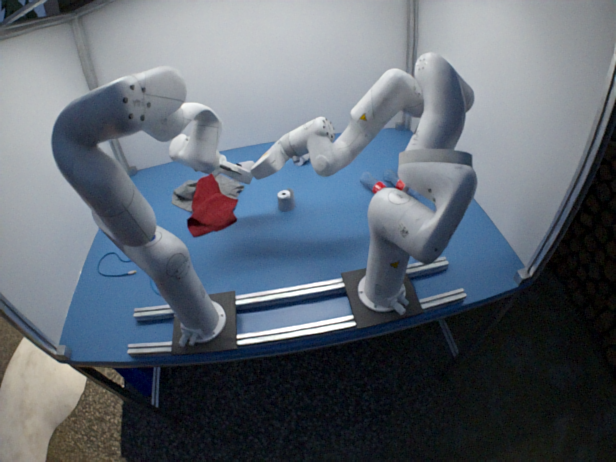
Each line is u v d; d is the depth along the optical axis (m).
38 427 1.092
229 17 1.022
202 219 1.065
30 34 0.564
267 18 1.056
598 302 1.310
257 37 1.111
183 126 0.548
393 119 1.498
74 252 0.916
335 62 1.246
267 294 0.801
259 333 0.717
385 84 0.583
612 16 0.267
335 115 1.442
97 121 0.310
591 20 0.323
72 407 1.289
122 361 0.687
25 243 0.643
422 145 0.499
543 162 0.657
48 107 0.756
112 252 0.995
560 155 0.582
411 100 0.597
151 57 1.064
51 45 0.700
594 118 0.407
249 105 1.335
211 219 1.078
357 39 1.175
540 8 0.451
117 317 0.793
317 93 1.346
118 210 0.400
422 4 0.998
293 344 0.721
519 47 0.598
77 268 0.921
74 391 1.355
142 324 0.776
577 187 0.513
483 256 0.863
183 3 0.928
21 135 0.623
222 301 0.784
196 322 0.655
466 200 0.466
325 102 1.385
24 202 0.651
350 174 1.228
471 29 0.776
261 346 0.718
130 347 0.690
